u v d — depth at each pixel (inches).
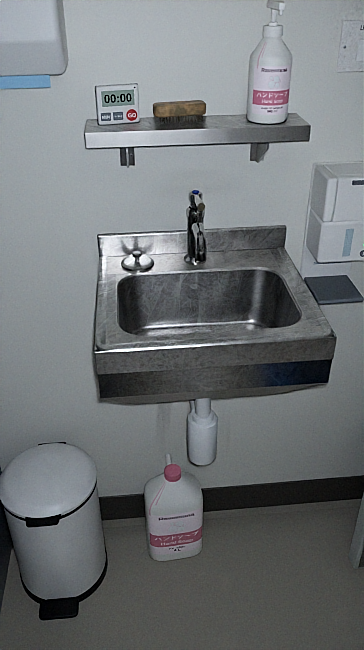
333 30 40.54
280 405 59.17
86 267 48.61
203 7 38.99
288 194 46.83
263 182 46.08
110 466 61.53
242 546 62.80
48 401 55.96
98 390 55.83
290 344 37.28
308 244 47.69
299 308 40.38
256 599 57.61
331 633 54.66
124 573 60.17
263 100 39.32
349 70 41.68
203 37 39.98
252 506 66.93
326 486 66.30
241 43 40.42
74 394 55.81
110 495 63.96
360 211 43.64
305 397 58.91
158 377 37.79
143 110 42.21
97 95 39.28
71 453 54.80
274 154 44.93
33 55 35.75
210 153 44.40
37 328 51.38
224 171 45.28
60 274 48.73
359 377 58.16
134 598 57.82
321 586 58.74
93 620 55.93
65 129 42.40
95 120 41.65
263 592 58.24
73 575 55.12
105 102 39.62
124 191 45.37
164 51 40.22
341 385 58.51
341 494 67.31
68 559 53.64
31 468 52.78
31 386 54.79
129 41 39.67
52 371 54.08
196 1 38.75
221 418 59.35
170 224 47.25
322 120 43.87
